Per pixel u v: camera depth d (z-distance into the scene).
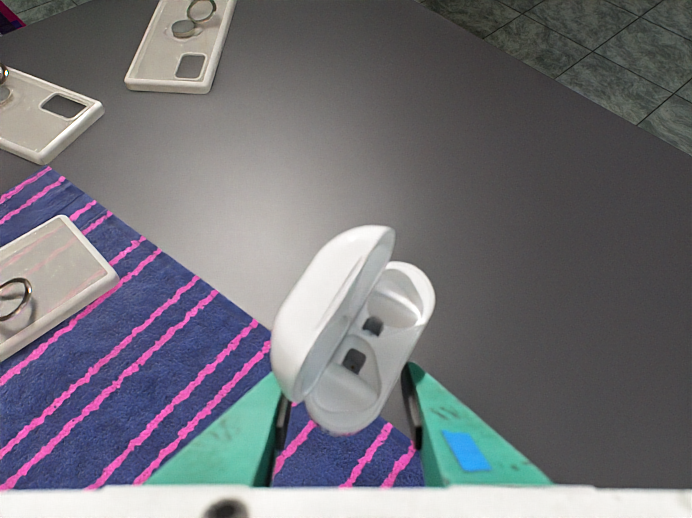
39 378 0.333
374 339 0.142
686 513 0.068
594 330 0.359
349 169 0.440
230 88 0.496
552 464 0.311
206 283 0.372
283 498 0.070
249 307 0.366
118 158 0.444
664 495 0.071
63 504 0.069
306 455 0.308
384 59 0.523
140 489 0.091
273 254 0.391
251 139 0.459
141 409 0.322
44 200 0.413
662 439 0.320
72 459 0.306
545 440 0.318
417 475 0.303
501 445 0.109
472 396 0.333
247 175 0.435
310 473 0.303
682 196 0.427
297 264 0.387
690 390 0.337
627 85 1.904
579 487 0.091
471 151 0.453
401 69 0.514
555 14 2.148
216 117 0.474
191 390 0.329
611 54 2.004
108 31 0.543
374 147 0.455
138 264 0.381
